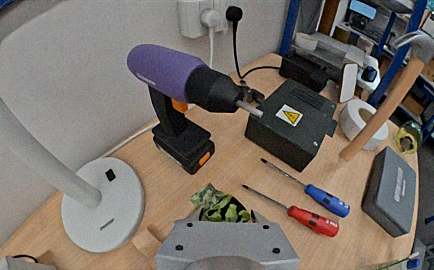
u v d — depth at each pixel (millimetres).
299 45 666
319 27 888
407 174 251
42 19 117
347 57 582
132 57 198
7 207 154
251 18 465
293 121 316
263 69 583
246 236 129
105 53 236
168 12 276
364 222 243
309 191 281
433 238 606
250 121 334
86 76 230
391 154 291
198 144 287
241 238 126
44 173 136
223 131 391
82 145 290
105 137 331
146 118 401
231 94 154
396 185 238
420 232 727
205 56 431
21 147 101
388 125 428
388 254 184
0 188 136
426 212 835
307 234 245
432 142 1489
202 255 101
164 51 181
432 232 657
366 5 1371
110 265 198
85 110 262
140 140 369
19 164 174
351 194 286
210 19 280
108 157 315
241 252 106
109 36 223
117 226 227
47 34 137
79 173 282
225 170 328
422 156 1320
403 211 197
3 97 114
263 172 326
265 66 585
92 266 188
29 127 175
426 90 1060
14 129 91
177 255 99
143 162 333
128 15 224
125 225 231
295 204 282
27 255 146
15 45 100
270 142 330
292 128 305
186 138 294
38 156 126
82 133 278
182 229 138
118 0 193
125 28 236
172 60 168
